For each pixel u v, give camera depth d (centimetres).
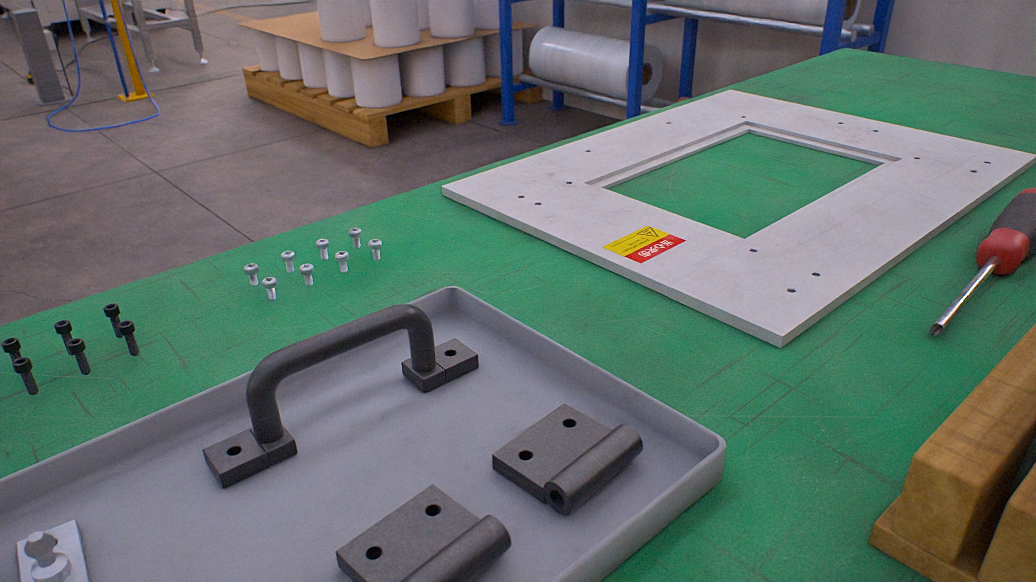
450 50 340.1
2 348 44.7
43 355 44.0
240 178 290.8
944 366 41.1
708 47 298.2
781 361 41.9
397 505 32.7
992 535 29.4
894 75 94.7
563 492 31.1
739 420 37.6
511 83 335.2
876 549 30.4
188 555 30.6
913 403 38.4
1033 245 49.9
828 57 103.8
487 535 29.0
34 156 318.6
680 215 59.2
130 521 32.2
